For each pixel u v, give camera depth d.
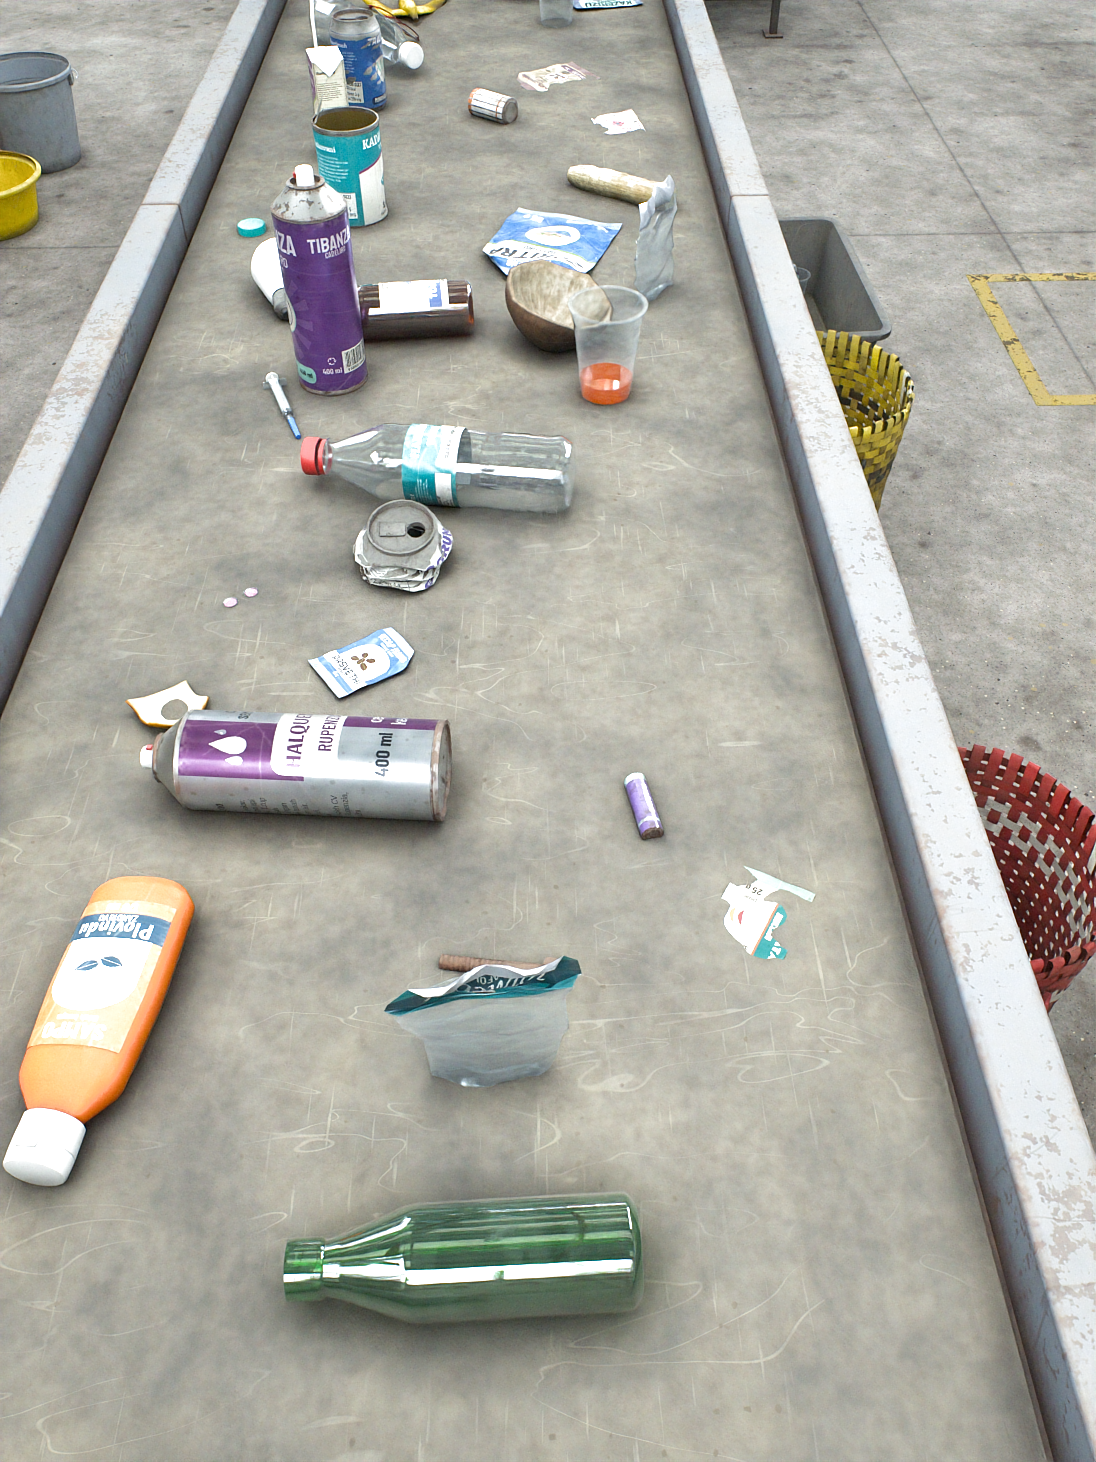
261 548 1.024
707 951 0.749
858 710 0.886
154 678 0.917
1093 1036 1.612
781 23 4.402
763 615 0.962
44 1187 0.650
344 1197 0.645
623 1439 0.567
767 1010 0.721
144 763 0.816
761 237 1.323
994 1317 0.602
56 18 4.489
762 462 1.106
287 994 0.730
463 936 0.757
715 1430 0.569
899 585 0.921
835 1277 0.616
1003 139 3.666
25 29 4.407
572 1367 0.588
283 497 1.073
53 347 2.856
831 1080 0.690
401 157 1.580
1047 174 3.491
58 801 0.835
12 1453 0.564
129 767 0.856
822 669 0.920
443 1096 0.684
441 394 1.187
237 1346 0.595
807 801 0.831
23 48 4.268
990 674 2.084
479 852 0.802
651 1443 0.565
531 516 1.052
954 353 2.813
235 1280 0.617
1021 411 2.645
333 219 1.076
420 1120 0.675
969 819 0.765
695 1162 0.657
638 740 0.871
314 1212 0.640
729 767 0.852
